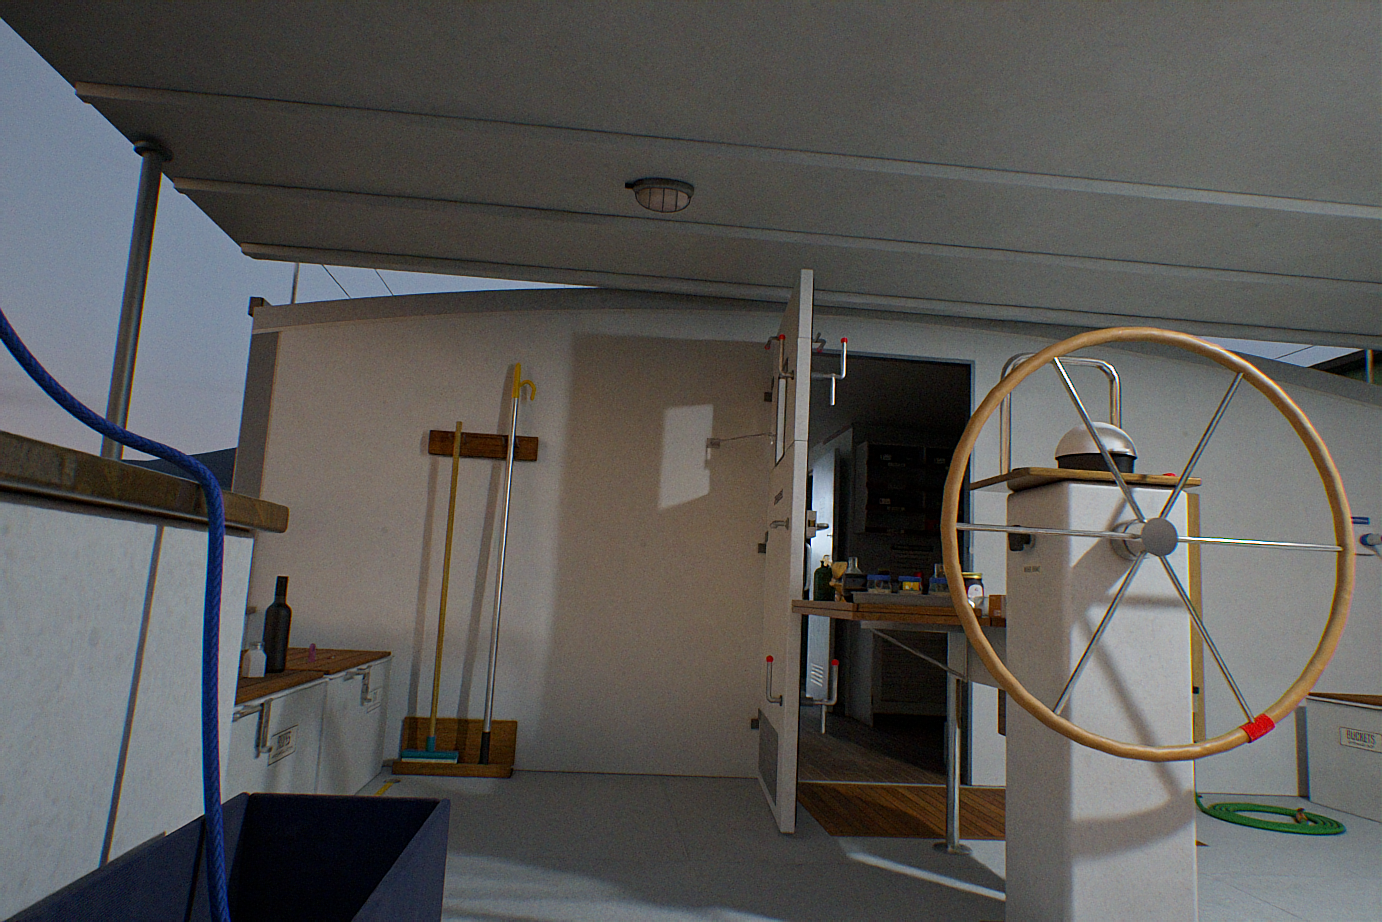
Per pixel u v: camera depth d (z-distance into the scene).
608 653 3.996
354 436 4.013
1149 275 3.593
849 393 5.789
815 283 4.002
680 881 2.503
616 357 4.177
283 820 0.683
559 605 4.003
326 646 3.884
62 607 0.524
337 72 2.520
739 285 4.045
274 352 4.028
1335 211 2.981
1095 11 2.103
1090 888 1.977
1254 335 4.275
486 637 3.954
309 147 2.971
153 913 0.543
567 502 4.066
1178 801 2.022
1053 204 3.109
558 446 4.096
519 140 2.763
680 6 2.162
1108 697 2.038
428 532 3.989
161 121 2.848
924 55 2.305
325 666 3.024
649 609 4.039
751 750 4.001
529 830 2.946
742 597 4.086
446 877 2.436
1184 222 3.197
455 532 4.001
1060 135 2.657
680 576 4.072
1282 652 4.302
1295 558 4.372
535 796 3.427
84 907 0.466
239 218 3.599
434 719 3.782
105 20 2.334
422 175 3.134
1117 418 2.445
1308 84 2.345
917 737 5.472
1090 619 2.058
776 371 4.012
